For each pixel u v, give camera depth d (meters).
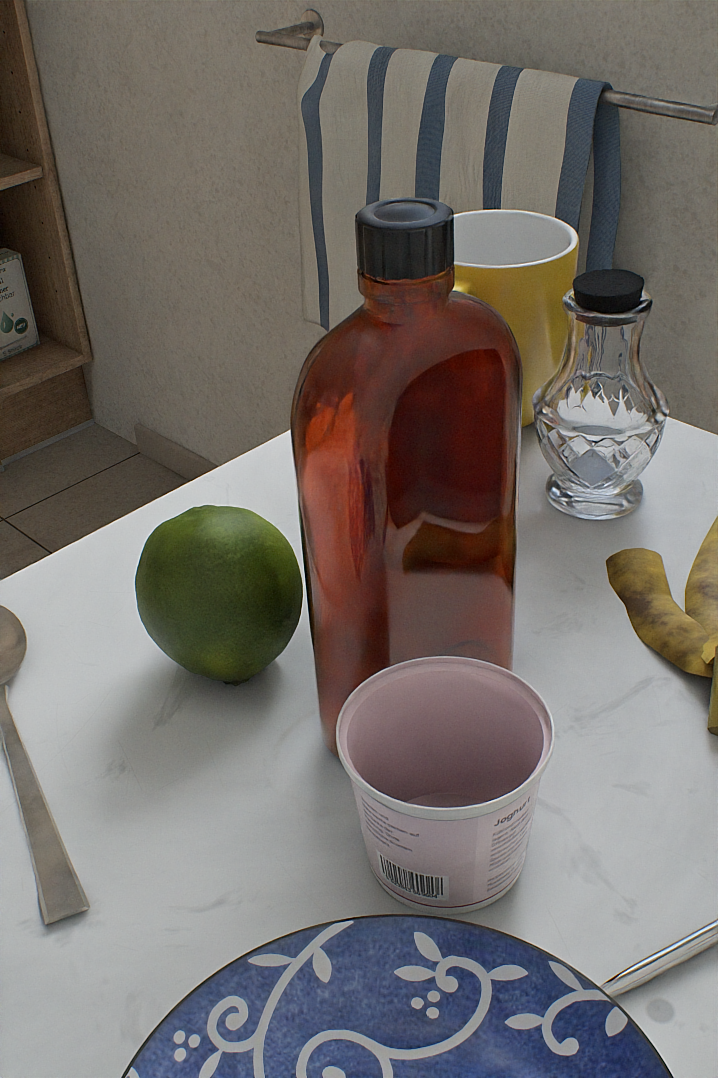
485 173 1.177
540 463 0.646
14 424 2.136
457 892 0.395
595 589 0.552
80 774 0.470
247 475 0.652
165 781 0.465
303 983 0.363
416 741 0.435
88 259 2.011
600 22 1.109
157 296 1.903
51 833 0.443
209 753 0.477
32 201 2.016
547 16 1.148
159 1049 0.339
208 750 0.478
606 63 1.125
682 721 0.477
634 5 1.075
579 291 0.545
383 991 0.364
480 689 0.421
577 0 1.116
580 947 0.392
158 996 0.385
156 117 1.688
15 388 2.056
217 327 1.817
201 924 0.408
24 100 1.887
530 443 0.664
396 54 1.202
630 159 1.155
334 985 0.364
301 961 0.365
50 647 0.538
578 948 0.392
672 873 0.415
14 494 2.067
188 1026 0.346
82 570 0.586
